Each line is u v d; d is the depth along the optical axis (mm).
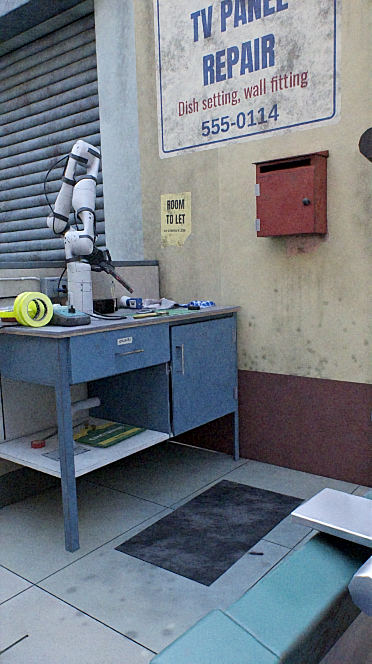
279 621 126
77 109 3261
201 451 2810
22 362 1888
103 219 3238
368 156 523
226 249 2606
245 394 2639
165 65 2700
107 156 3031
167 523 2020
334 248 2266
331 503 167
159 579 1663
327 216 2268
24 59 3516
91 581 1663
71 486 1816
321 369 2370
